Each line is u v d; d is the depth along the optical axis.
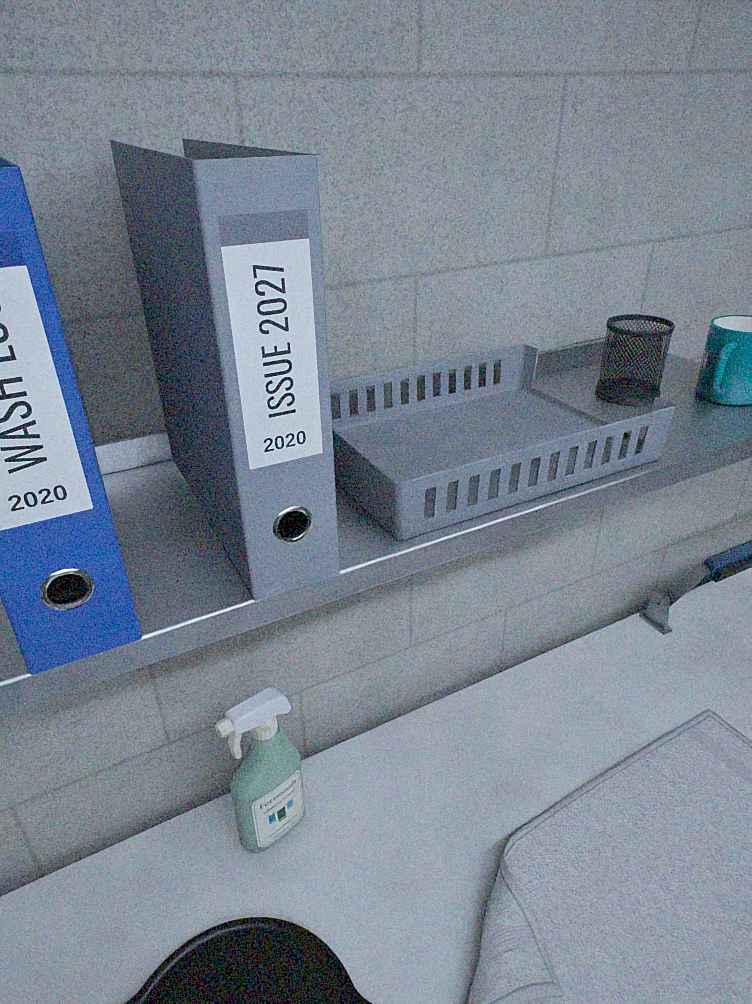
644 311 1.047
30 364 0.390
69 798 0.935
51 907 0.898
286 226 0.424
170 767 0.999
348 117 0.708
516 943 0.812
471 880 0.917
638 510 1.280
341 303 0.797
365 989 0.809
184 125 0.641
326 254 0.762
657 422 0.713
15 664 0.490
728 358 0.850
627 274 0.995
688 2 0.842
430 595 1.105
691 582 1.262
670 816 0.990
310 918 0.878
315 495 0.527
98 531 0.455
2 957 0.849
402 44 0.702
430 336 0.878
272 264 0.430
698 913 0.874
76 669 0.498
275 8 0.635
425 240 0.813
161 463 0.762
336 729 1.143
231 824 0.992
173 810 1.042
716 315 1.133
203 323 0.459
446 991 0.806
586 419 0.835
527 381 0.917
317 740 1.132
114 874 0.933
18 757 0.866
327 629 1.027
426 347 0.883
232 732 0.834
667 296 1.056
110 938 0.863
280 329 0.452
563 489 0.695
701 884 0.907
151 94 0.618
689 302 1.087
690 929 0.858
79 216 0.633
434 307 0.861
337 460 0.692
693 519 1.387
